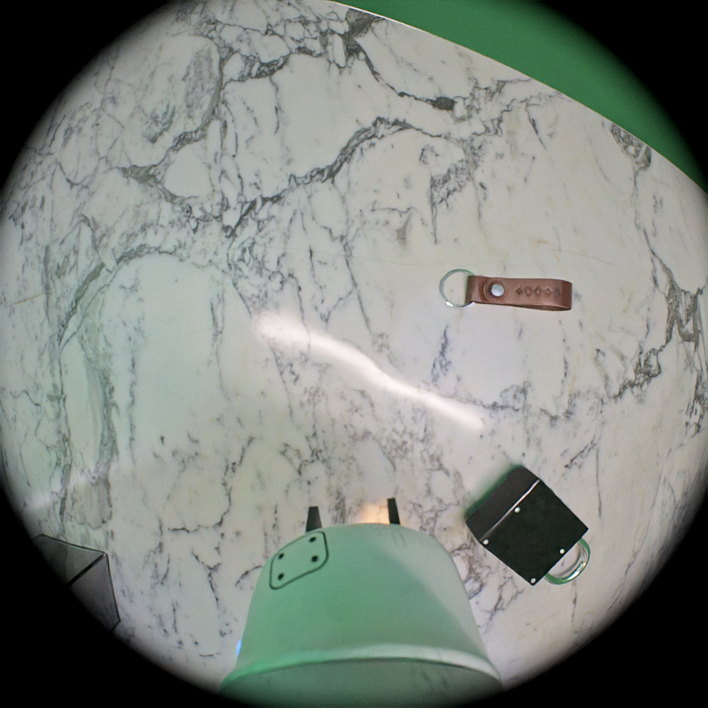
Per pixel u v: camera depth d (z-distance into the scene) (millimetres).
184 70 265
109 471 251
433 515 255
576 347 263
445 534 255
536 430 260
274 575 101
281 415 256
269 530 252
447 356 260
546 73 259
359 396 258
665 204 271
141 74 264
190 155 262
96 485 250
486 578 254
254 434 255
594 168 270
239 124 264
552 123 271
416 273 262
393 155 266
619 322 265
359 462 256
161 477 252
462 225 265
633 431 262
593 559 257
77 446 251
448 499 256
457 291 263
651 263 268
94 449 251
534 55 248
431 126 267
